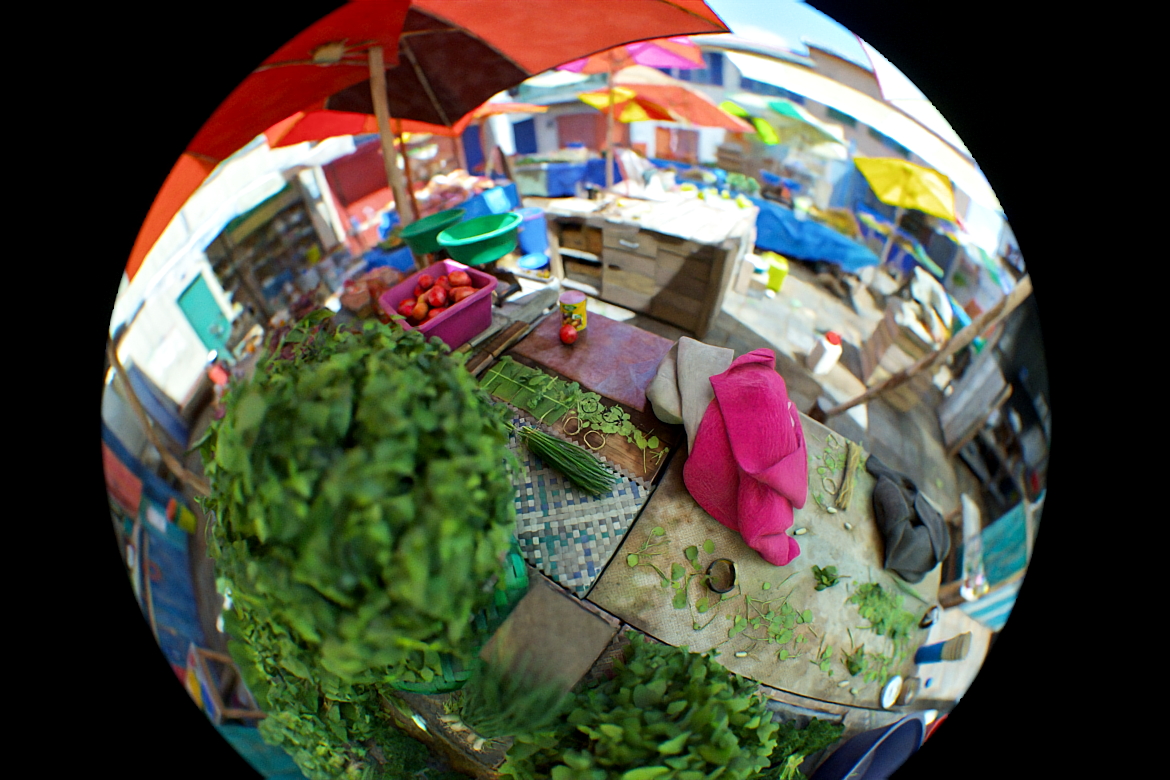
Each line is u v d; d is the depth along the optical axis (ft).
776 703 0.951
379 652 0.607
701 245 4.885
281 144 2.358
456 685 0.982
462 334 2.468
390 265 6.333
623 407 2.306
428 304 2.382
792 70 2.351
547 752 0.719
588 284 7.697
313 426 0.684
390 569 0.706
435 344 1.330
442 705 1.077
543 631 0.894
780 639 1.229
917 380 4.075
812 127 6.682
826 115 7.963
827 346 5.181
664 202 6.573
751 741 0.574
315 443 0.696
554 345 2.770
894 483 1.459
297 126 2.208
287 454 0.610
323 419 0.682
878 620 1.039
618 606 1.536
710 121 9.368
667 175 7.716
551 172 14.120
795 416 1.868
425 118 3.412
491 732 0.699
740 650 1.258
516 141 26.703
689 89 6.746
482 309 2.450
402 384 0.872
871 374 5.275
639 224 5.362
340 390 0.811
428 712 1.027
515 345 2.821
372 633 0.531
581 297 2.668
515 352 2.751
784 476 1.351
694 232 5.115
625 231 5.629
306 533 0.533
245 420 0.448
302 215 8.967
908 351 3.961
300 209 8.946
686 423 1.809
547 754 0.712
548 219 6.422
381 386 0.729
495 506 1.160
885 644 0.886
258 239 7.503
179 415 5.753
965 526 1.813
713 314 6.166
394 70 1.672
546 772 0.710
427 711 1.030
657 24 0.890
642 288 6.560
